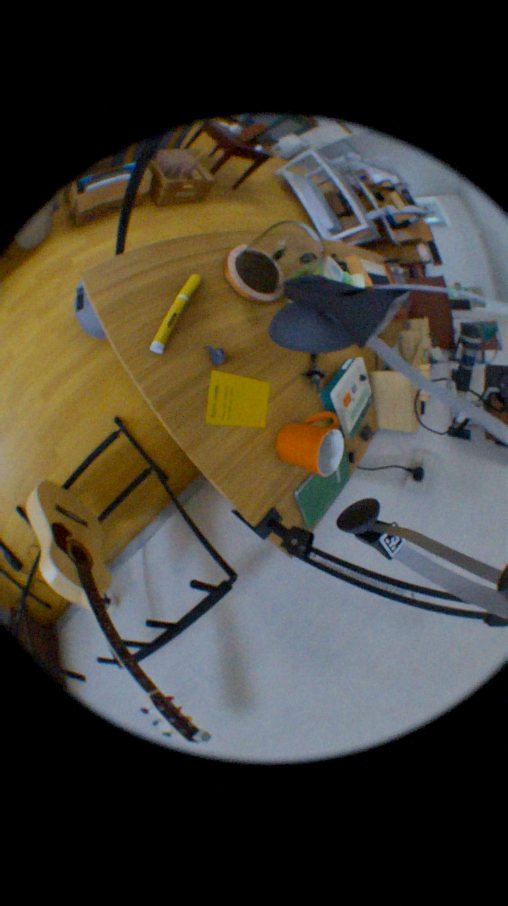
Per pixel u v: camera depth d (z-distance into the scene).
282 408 0.345
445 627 0.146
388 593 0.173
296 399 0.365
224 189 0.585
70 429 0.554
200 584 0.309
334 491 0.508
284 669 0.224
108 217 0.277
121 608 0.455
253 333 0.279
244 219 0.799
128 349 0.173
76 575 0.260
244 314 0.261
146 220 0.443
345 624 0.280
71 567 0.264
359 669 0.169
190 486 0.977
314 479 0.430
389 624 0.232
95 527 0.539
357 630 0.255
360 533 0.135
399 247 1.325
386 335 0.677
